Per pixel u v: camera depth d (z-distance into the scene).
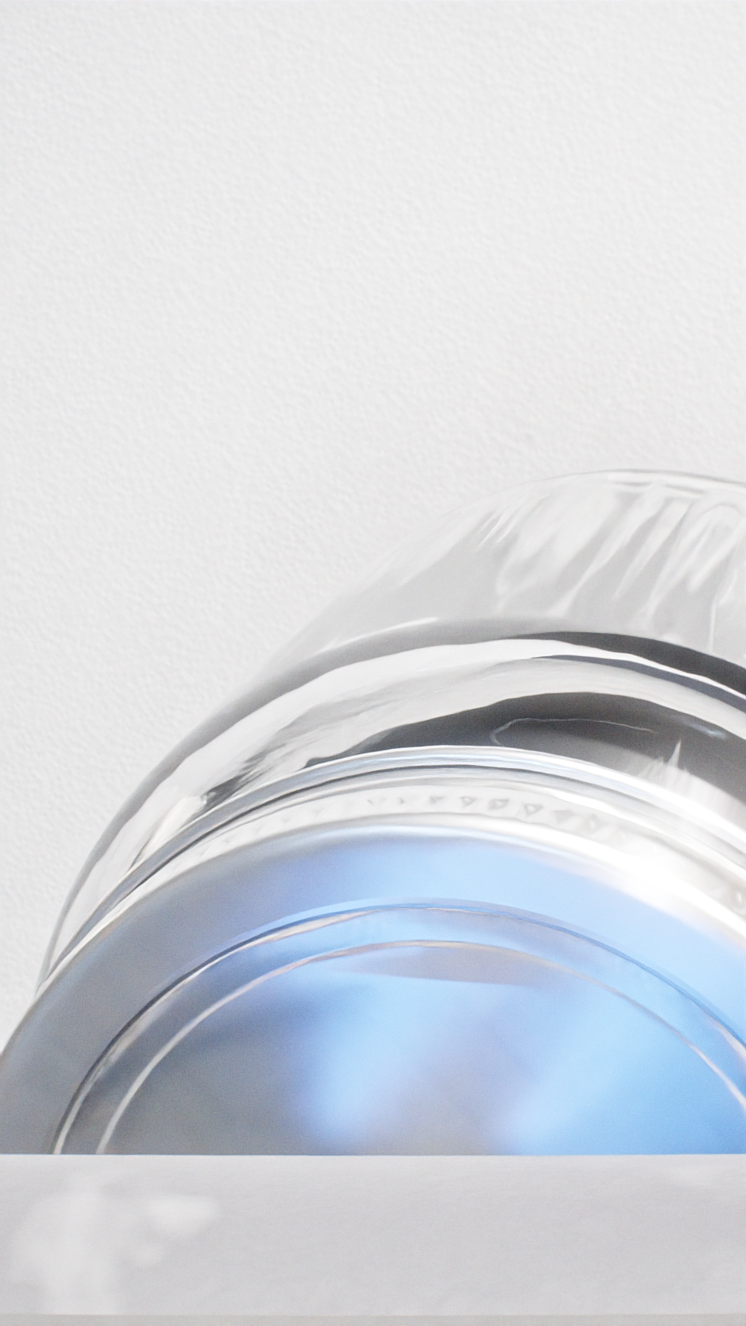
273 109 0.395
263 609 0.406
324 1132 0.268
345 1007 0.266
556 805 0.265
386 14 0.391
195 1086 0.269
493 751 0.274
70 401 0.405
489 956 0.263
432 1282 0.098
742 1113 0.262
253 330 0.400
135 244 0.401
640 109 0.388
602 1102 0.264
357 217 0.396
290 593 0.405
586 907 0.259
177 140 0.398
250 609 0.406
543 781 0.272
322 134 0.394
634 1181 0.105
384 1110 0.267
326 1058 0.267
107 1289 0.098
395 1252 0.100
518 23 0.388
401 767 0.276
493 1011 0.264
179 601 0.408
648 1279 0.099
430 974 0.264
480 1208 0.102
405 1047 0.266
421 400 0.398
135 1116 0.270
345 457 0.401
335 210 0.396
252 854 0.263
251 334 0.400
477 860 0.260
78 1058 0.268
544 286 0.393
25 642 0.412
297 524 0.403
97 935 0.267
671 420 0.393
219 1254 0.100
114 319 0.403
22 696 0.413
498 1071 0.265
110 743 0.412
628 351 0.393
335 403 0.400
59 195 0.401
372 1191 0.104
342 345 0.399
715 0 0.384
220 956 0.265
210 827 0.279
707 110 0.386
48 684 0.412
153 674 0.410
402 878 0.261
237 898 0.264
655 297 0.391
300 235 0.397
